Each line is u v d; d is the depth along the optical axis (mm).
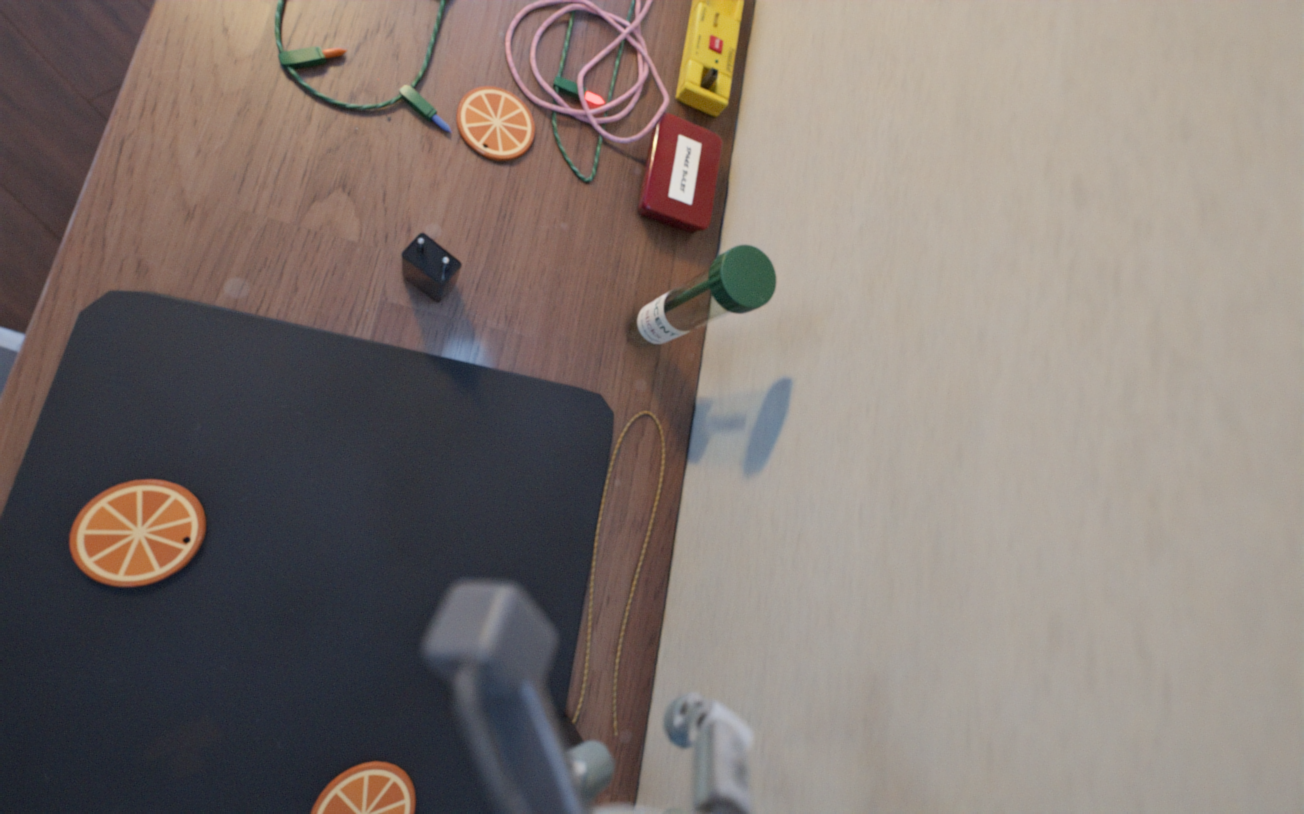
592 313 476
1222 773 159
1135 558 187
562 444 451
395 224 423
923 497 266
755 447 405
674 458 490
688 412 501
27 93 975
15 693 317
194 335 366
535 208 467
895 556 274
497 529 425
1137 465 192
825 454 336
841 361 341
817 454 342
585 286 477
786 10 517
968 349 262
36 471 330
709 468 460
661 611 470
